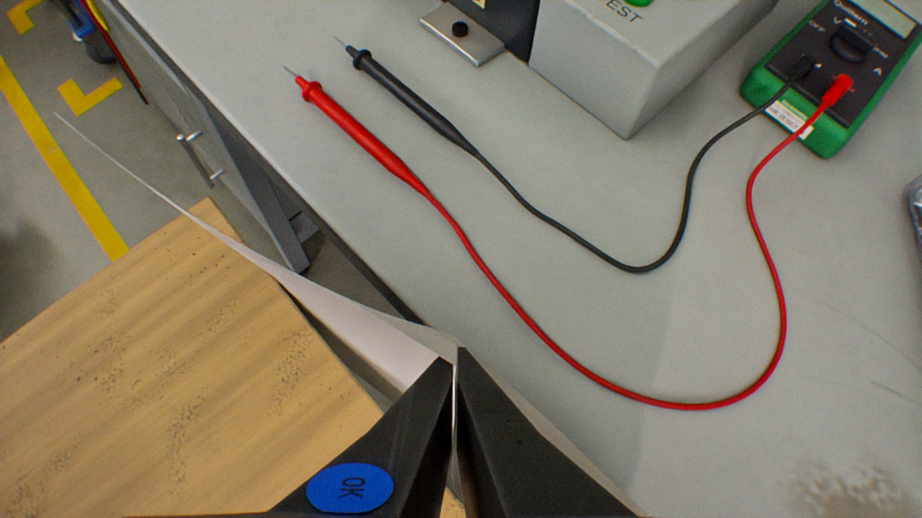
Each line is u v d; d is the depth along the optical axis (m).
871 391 0.310
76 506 0.239
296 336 0.281
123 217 1.328
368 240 0.336
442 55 0.402
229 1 0.418
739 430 0.298
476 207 0.349
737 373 0.312
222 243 0.300
